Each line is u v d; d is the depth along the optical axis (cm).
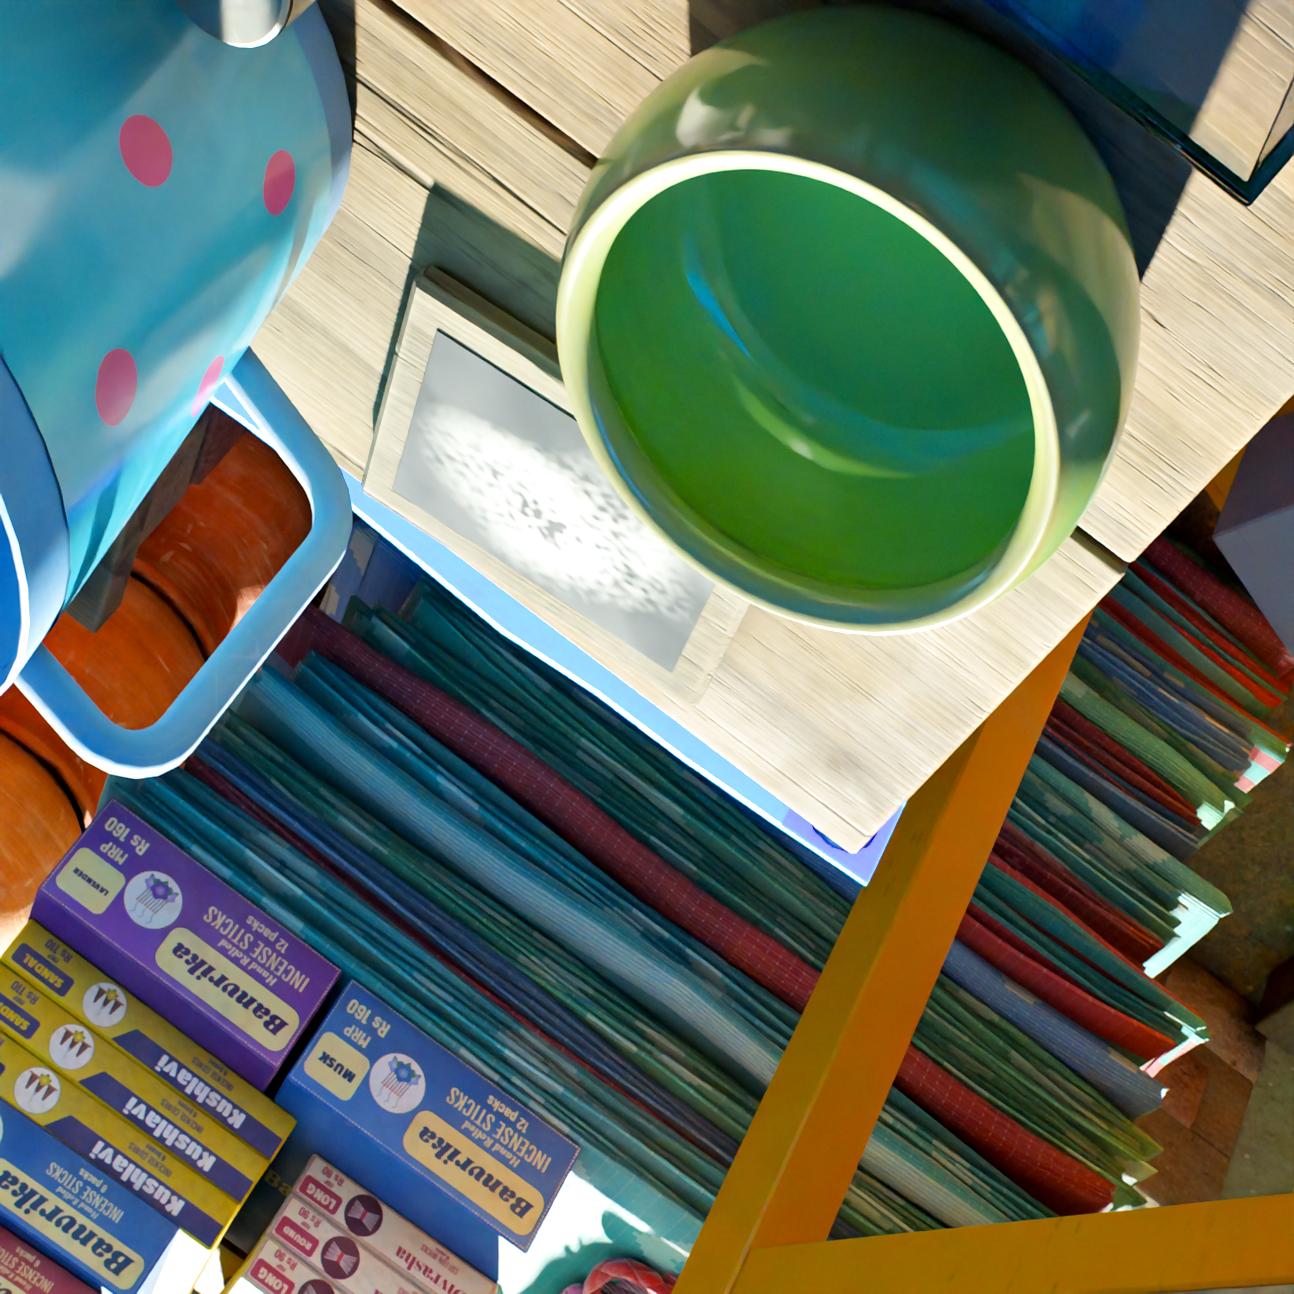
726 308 46.1
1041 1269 70.0
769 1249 81.7
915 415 45.8
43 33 40.6
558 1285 116.0
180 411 44.2
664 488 43.9
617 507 51.9
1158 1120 166.8
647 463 43.8
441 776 111.7
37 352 38.7
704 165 37.3
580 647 57.6
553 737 117.6
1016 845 127.3
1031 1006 120.5
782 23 38.9
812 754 56.0
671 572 52.5
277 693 109.9
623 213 39.0
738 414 46.6
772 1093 89.7
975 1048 118.5
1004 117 37.1
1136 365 39.8
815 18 38.7
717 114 37.3
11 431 38.1
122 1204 96.6
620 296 44.3
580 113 45.8
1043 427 37.6
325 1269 101.1
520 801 114.3
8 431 38.1
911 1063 114.5
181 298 42.7
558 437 51.2
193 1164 99.2
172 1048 101.6
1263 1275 62.9
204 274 43.4
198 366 44.2
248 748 109.2
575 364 42.0
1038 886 126.5
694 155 37.2
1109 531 46.5
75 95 40.5
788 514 46.0
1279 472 114.9
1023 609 49.1
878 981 91.6
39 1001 100.2
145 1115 99.5
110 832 102.6
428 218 50.0
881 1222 109.5
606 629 55.0
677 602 53.1
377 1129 100.6
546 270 49.3
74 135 40.2
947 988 120.2
